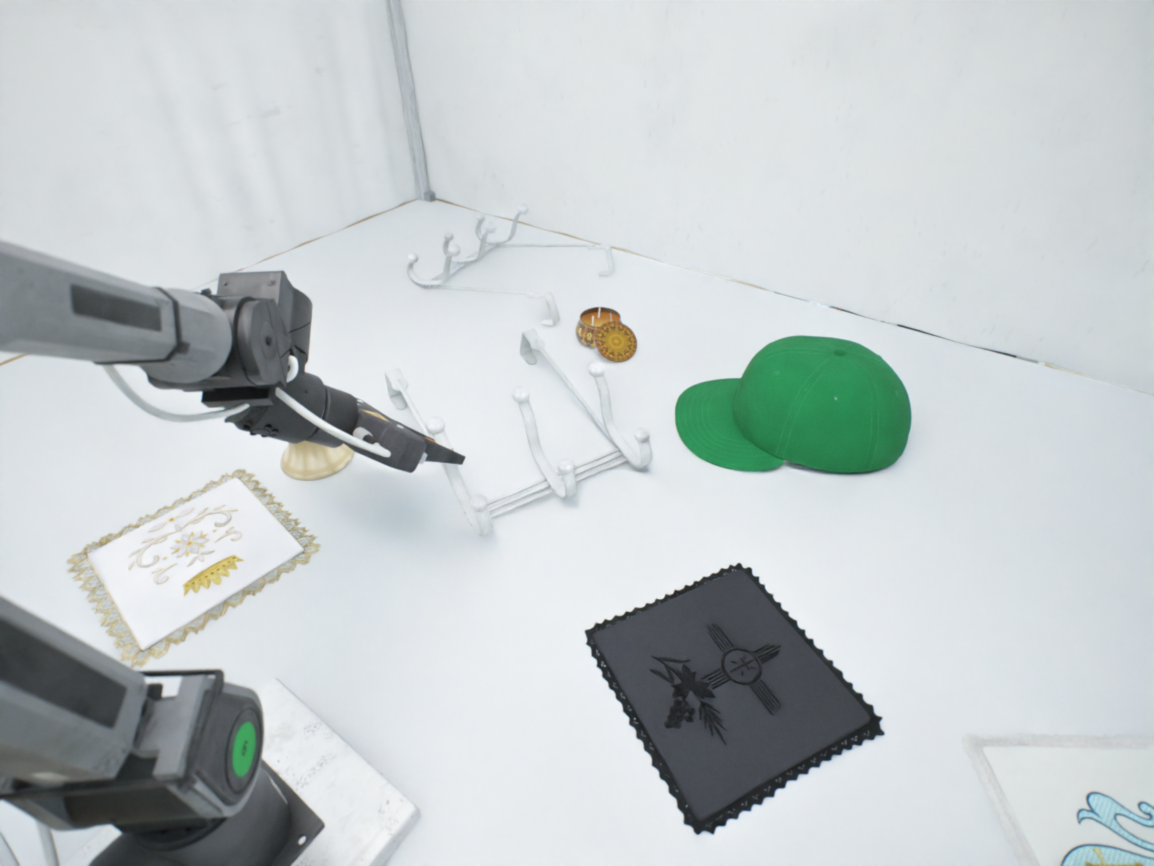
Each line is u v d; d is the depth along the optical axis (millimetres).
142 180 952
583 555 612
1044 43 696
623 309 992
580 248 1175
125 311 288
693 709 488
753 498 669
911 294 912
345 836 413
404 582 590
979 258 835
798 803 440
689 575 592
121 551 620
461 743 475
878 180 862
